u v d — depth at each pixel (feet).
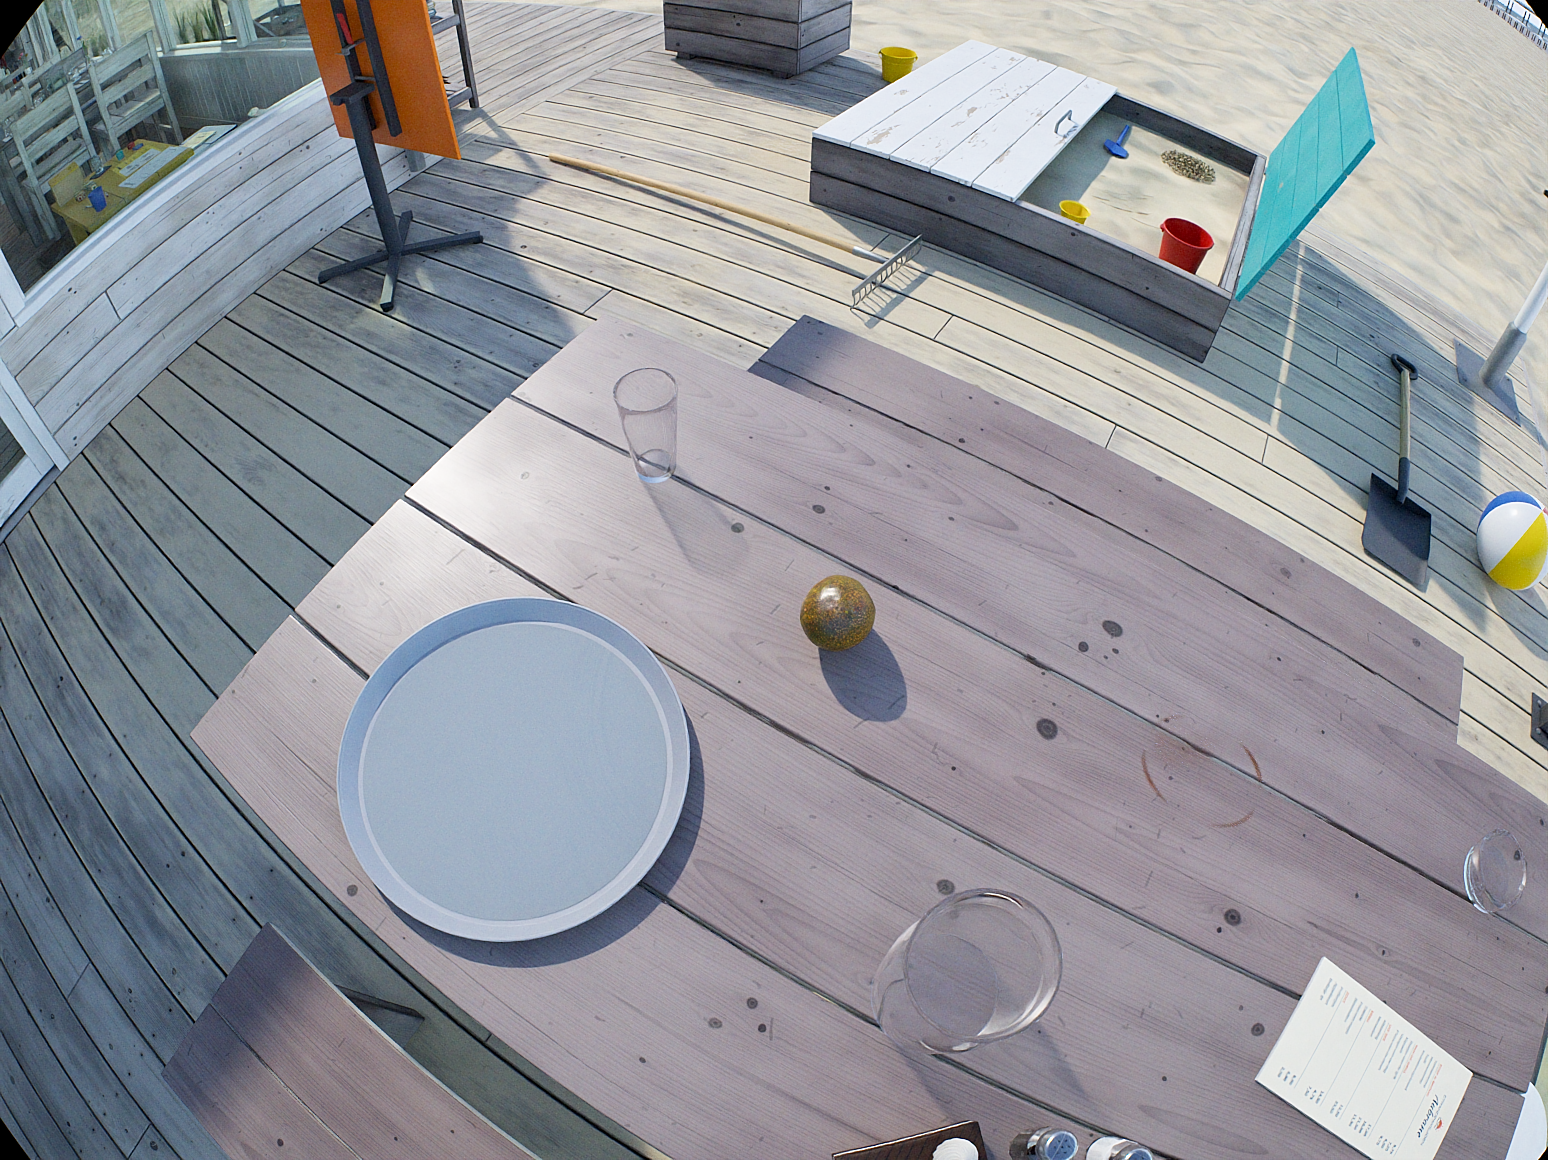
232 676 5.395
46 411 6.085
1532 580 5.565
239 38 9.060
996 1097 2.019
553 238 8.368
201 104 11.026
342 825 2.410
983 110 8.594
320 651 2.760
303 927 4.433
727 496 3.174
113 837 4.577
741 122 9.991
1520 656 5.687
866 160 7.966
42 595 5.714
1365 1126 1.803
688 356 3.609
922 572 3.004
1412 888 2.285
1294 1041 2.019
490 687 2.697
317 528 6.170
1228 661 2.818
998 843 2.461
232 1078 2.652
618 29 12.525
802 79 10.937
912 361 5.117
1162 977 2.199
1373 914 2.248
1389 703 2.711
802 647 2.827
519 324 7.530
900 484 3.226
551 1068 2.043
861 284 7.492
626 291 7.802
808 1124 1.984
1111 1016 2.141
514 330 7.482
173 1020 3.914
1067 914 2.327
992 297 7.886
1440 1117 1.754
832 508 3.153
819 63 11.032
